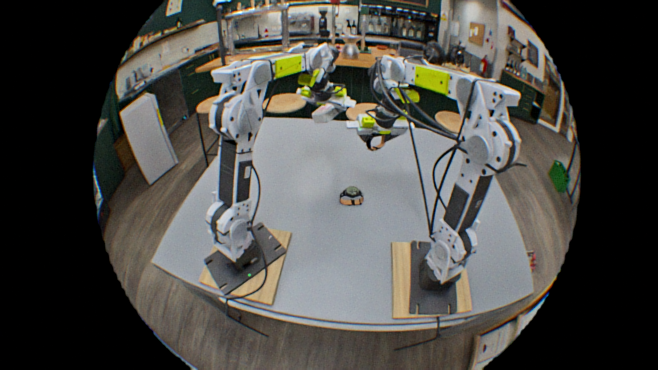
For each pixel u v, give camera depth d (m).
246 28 3.552
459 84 0.266
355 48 1.451
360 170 0.825
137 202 1.541
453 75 0.281
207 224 0.404
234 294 0.439
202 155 2.137
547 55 2.194
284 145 0.943
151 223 1.390
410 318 0.416
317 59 0.473
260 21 3.443
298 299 0.460
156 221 1.416
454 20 4.826
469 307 0.404
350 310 0.443
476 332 0.850
